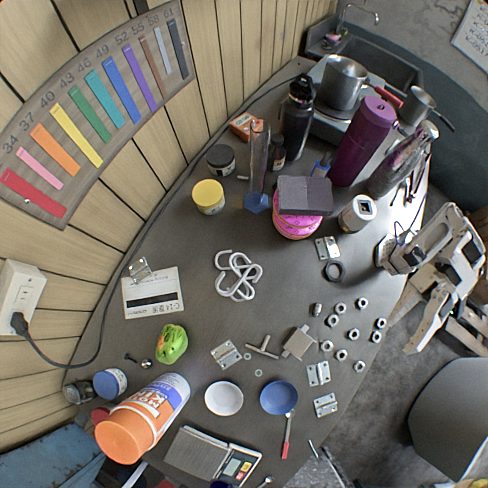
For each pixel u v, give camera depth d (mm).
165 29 233
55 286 343
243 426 407
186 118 460
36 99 148
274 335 455
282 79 645
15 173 177
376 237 498
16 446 244
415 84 726
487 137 734
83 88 200
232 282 484
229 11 301
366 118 315
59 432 401
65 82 169
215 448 357
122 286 486
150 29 212
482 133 749
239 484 342
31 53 97
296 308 467
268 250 498
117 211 431
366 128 330
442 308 190
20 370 285
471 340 1037
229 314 468
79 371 437
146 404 267
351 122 359
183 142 509
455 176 1213
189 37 291
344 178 488
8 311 209
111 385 383
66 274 363
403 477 896
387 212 513
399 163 379
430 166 1338
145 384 433
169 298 477
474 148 891
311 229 437
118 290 486
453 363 1044
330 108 498
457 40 377
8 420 234
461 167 1105
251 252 498
